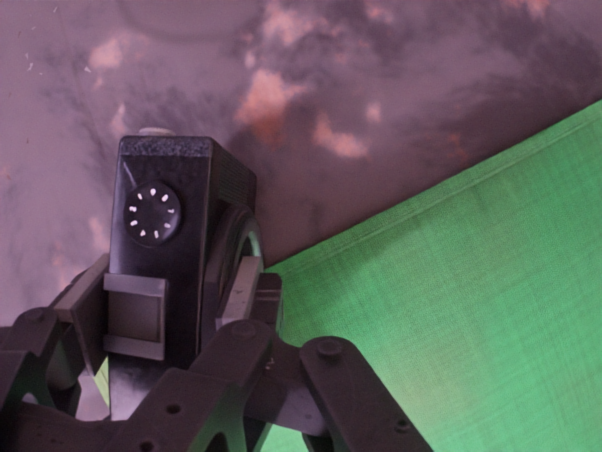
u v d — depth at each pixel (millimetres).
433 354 179
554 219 179
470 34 189
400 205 183
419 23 190
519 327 178
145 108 195
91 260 193
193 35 195
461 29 189
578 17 186
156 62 196
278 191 190
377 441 67
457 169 186
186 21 196
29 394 75
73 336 105
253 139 192
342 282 183
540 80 186
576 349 175
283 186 190
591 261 177
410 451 65
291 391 89
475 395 177
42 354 86
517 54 187
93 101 197
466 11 189
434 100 188
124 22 198
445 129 187
